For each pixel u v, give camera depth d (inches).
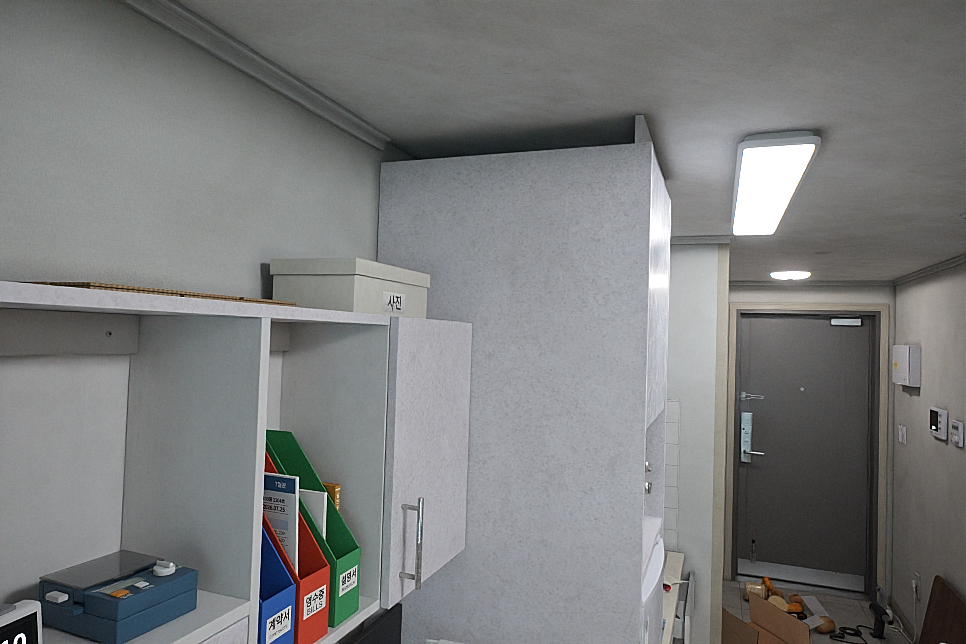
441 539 54.16
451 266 61.09
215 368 34.50
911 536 161.80
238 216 45.59
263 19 40.60
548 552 56.70
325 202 55.56
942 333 142.47
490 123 58.95
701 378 116.28
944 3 36.18
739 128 58.14
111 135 36.00
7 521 30.59
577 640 55.49
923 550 152.28
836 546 189.39
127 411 36.70
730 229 102.10
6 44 30.64
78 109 34.12
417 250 62.44
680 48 42.74
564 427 56.62
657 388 65.37
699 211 95.10
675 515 116.96
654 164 57.89
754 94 50.16
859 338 189.42
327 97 53.65
